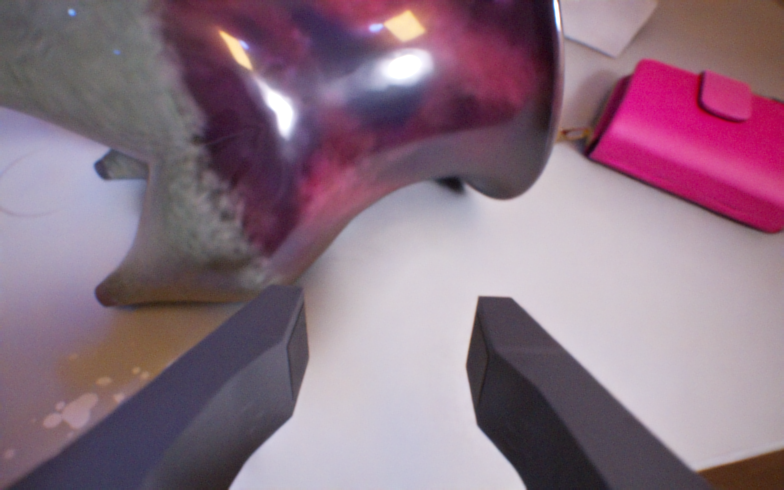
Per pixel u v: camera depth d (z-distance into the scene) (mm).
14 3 124
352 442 193
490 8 147
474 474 188
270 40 137
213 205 151
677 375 219
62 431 189
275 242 164
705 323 236
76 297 225
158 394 69
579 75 363
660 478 59
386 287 238
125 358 208
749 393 215
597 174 297
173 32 127
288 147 146
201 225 155
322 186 162
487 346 88
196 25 128
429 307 233
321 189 162
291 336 89
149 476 57
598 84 357
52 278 230
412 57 155
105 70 128
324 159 156
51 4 122
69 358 207
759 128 273
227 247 158
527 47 148
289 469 185
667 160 268
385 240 256
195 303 226
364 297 234
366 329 223
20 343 210
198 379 72
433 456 191
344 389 206
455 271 246
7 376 201
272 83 138
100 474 56
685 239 269
